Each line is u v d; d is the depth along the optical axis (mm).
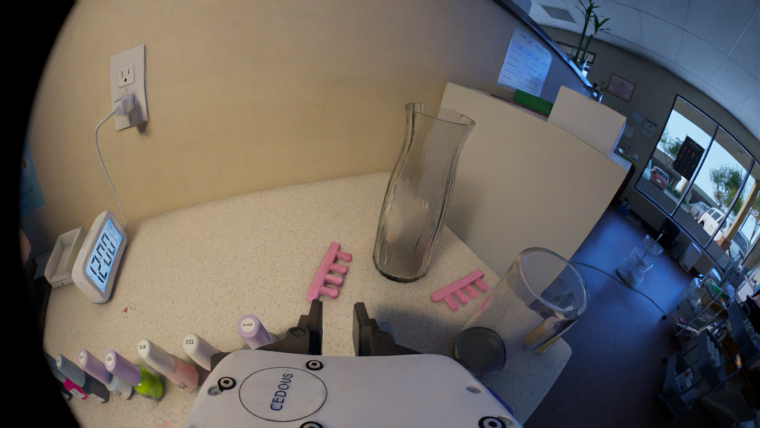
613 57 2715
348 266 285
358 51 318
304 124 342
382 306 252
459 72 467
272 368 54
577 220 315
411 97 440
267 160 334
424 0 311
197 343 91
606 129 275
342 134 400
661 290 1561
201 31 145
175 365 85
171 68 142
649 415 536
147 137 160
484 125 418
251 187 338
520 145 370
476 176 461
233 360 50
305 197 372
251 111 270
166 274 165
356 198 408
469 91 425
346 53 309
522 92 556
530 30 494
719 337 564
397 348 100
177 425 56
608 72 2903
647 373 788
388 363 76
